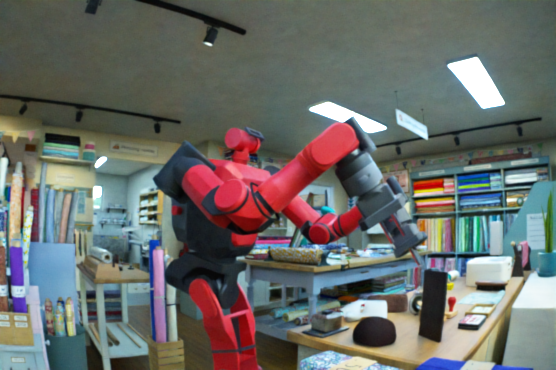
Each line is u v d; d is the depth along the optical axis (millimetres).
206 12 1881
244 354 1087
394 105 3404
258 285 4735
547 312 673
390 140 4813
